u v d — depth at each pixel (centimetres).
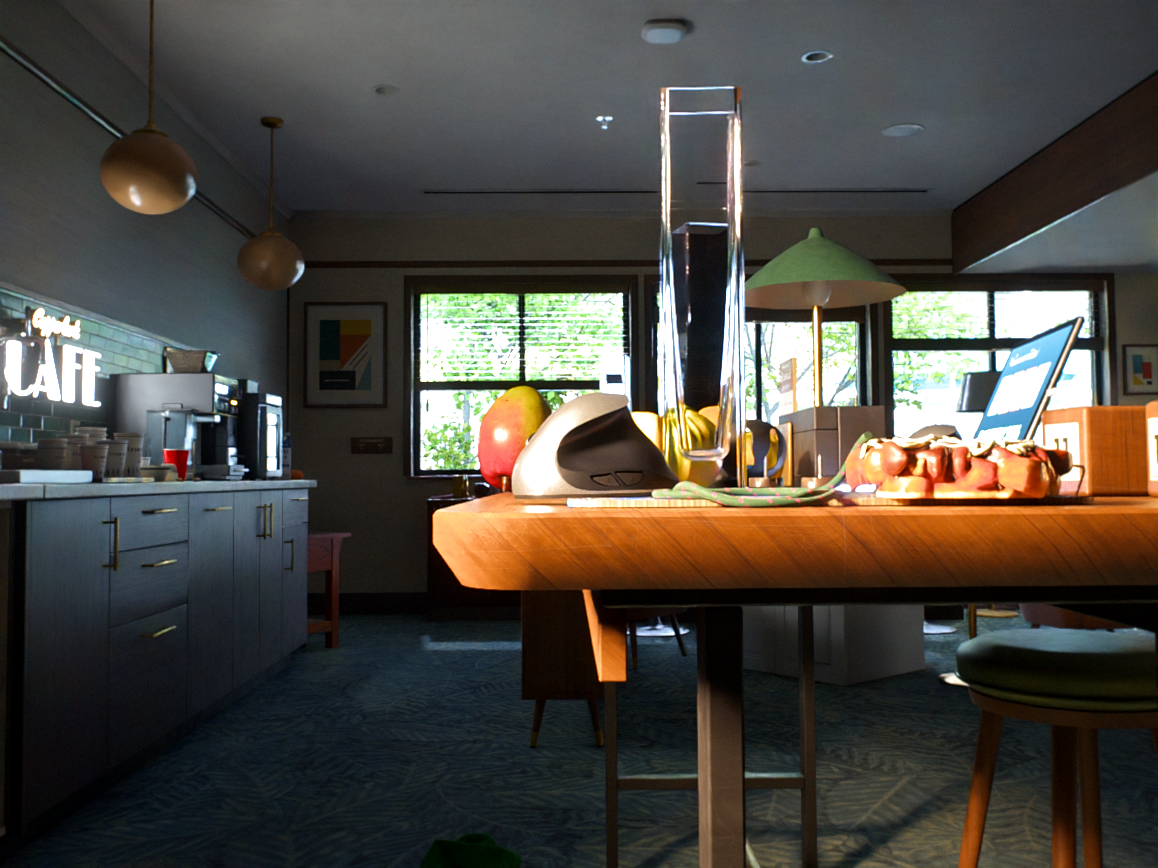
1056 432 86.9
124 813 292.9
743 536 55.9
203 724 398.5
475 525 56.7
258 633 445.3
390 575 720.3
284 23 428.1
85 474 291.6
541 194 689.0
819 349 157.0
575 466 70.6
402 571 720.6
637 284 730.6
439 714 412.6
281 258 527.1
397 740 372.2
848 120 550.1
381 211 727.3
